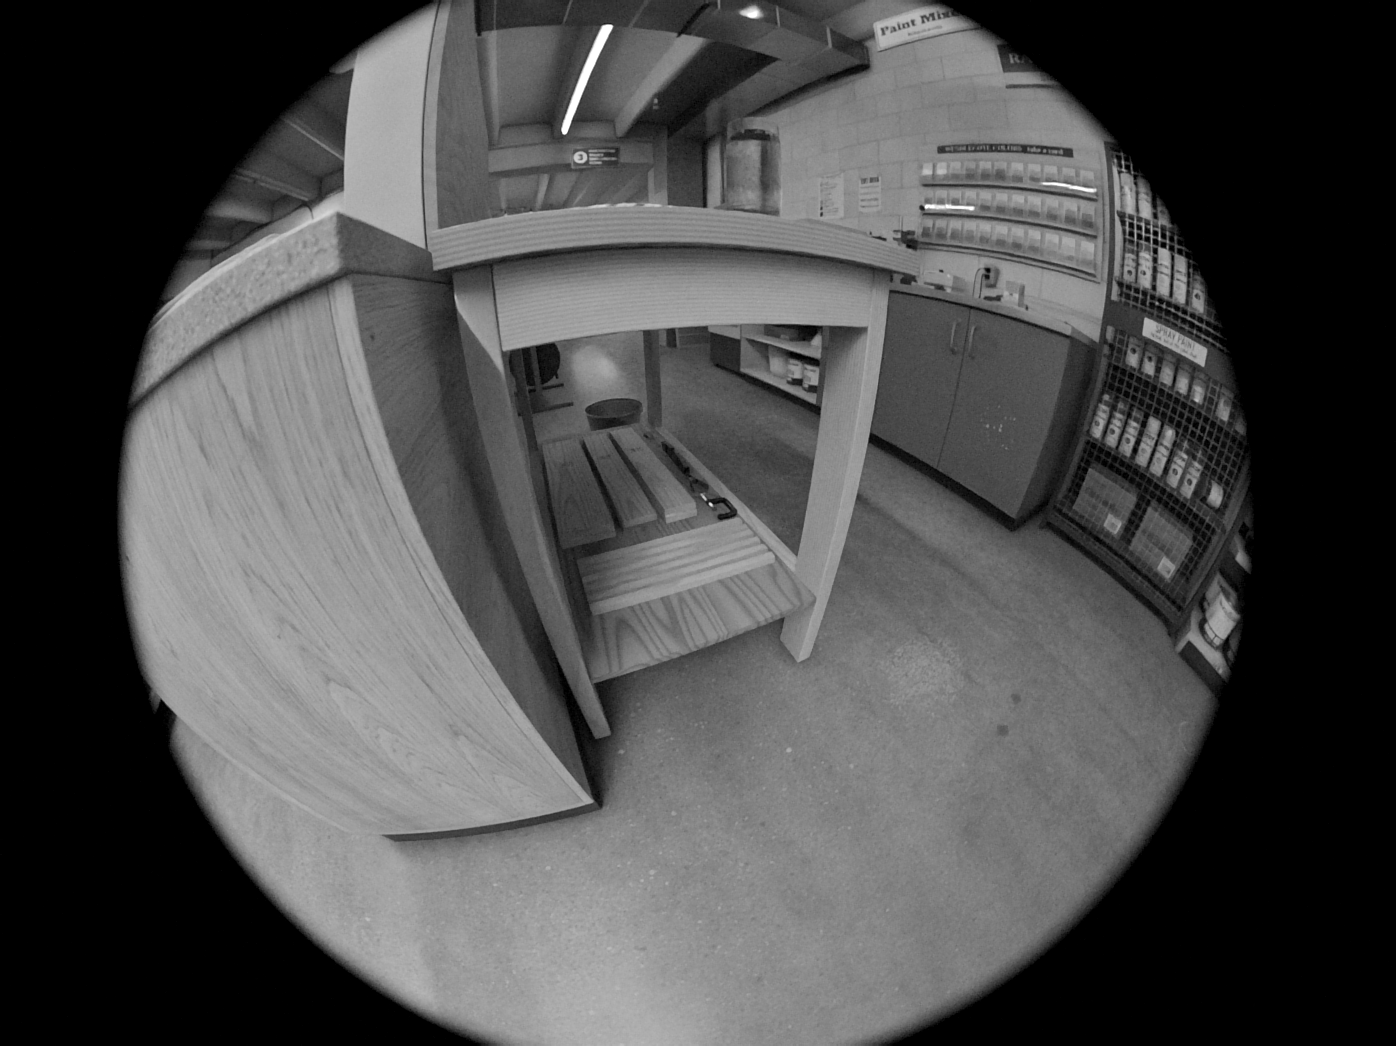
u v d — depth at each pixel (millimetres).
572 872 492
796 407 2543
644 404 2623
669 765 698
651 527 998
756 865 509
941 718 717
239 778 383
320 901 252
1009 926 247
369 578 217
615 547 932
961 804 527
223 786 327
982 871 383
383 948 234
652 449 1402
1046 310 1197
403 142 234
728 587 811
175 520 109
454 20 150
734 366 3249
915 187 1581
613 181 6209
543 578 483
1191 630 514
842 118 1723
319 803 309
